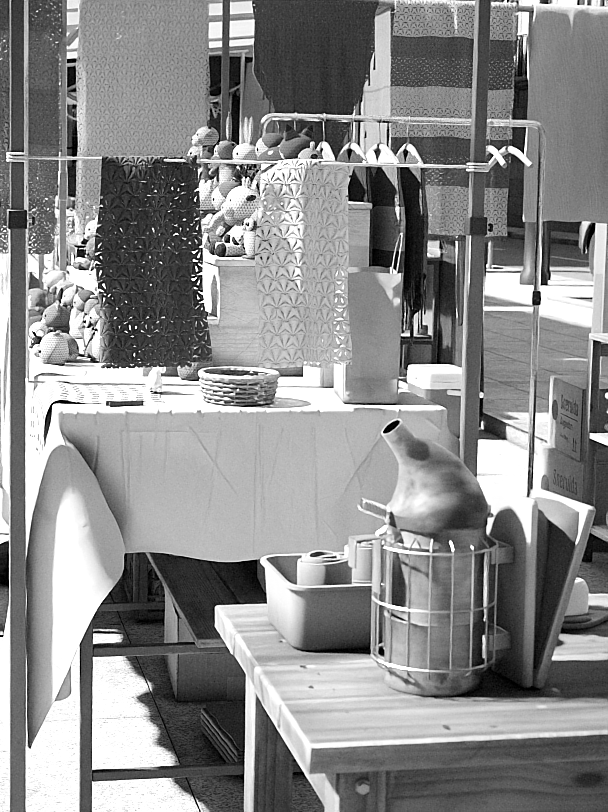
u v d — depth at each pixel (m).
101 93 6.235
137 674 4.614
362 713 1.709
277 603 1.988
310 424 3.419
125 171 3.246
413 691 1.771
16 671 3.326
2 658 3.398
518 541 1.788
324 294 3.377
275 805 2.100
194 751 4.005
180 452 3.375
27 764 3.894
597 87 6.595
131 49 6.229
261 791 2.094
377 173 6.092
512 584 1.804
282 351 3.342
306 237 3.309
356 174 5.971
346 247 3.394
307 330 3.318
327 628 1.922
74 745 4.030
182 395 3.588
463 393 3.448
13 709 3.334
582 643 1.985
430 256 9.747
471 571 1.763
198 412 3.372
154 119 6.274
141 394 3.579
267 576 2.031
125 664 4.706
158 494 3.371
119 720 4.221
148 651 3.512
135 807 3.643
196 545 3.405
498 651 1.838
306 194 3.306
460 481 1.758
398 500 1.773
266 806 2.098
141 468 3.358
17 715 3.337
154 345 3.272
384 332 3.491
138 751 3.997
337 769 1.617
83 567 3.261
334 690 1.784
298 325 3.397
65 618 3.297
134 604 4.918
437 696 1.774
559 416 6.488
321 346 3.383
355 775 1.647
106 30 6.211
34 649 3.344
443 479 1.752
